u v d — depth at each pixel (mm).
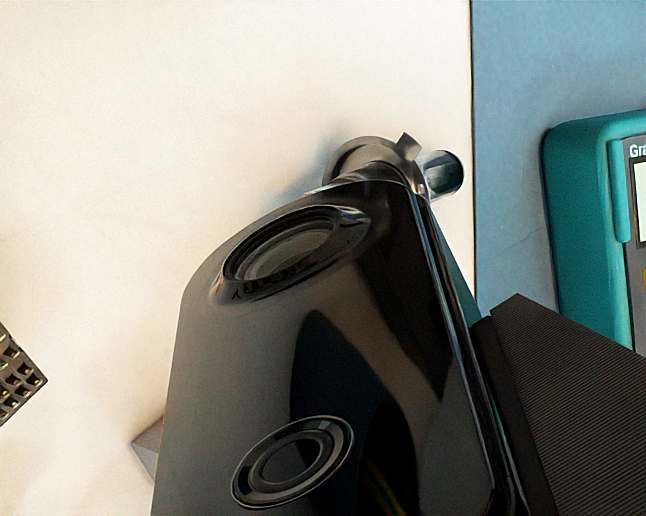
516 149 472
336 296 96
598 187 455
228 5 398
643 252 462
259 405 86
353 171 395
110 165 377
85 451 377
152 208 386
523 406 76
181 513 80
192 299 112
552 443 70
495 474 71
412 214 107
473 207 464
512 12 468
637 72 512
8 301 360
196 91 393
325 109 422
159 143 386
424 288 93
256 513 75
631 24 508
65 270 370
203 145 395
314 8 417
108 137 376
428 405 78
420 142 447
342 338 90
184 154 391
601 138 452
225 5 397
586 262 469
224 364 95
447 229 457
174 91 388
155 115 385
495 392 82
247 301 103
